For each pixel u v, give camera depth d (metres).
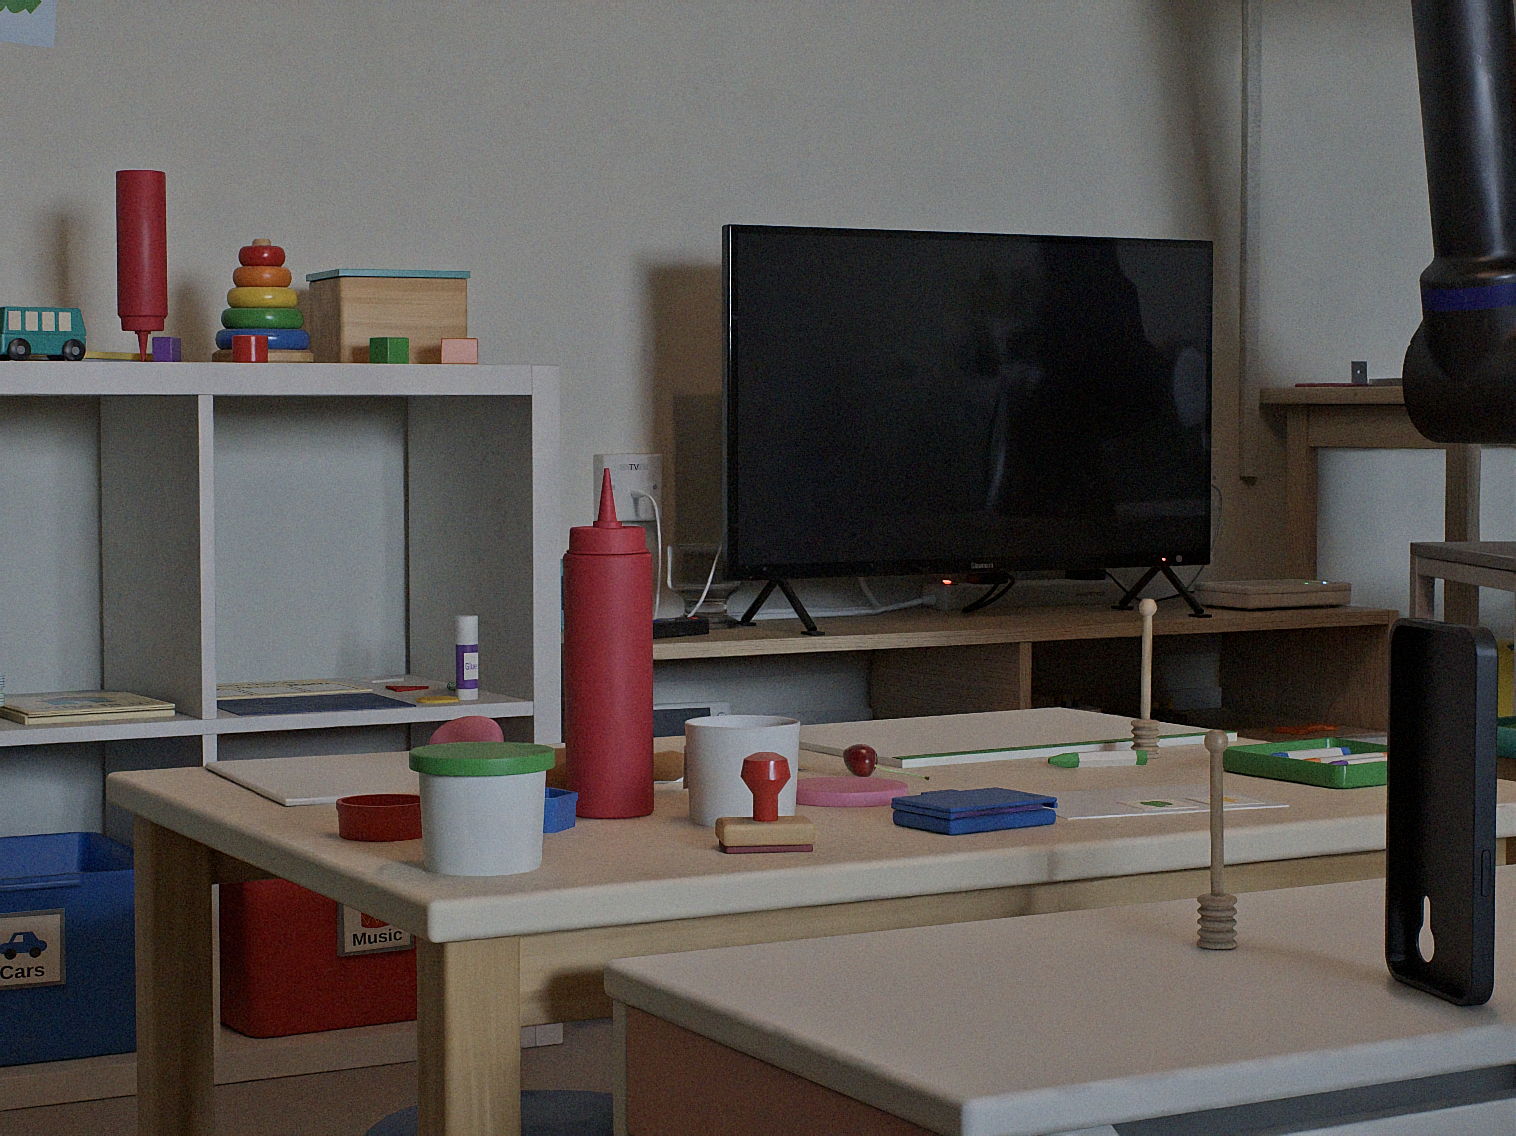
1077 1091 1.141
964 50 3.871
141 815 1.823
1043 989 1.329
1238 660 4.074
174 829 1.761
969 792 1.670
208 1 3.357
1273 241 4.145
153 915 1.857
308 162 3.427
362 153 3.460
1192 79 4.060
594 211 3.614
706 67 3.681
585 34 3.596
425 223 3.504
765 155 3.730
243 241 3.392
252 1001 3.084
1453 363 3.397
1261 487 4.158
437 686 3.351
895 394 3.520
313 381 3.035
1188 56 4.054
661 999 1.347
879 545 3.520
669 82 3.657
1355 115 4.208
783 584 3.448
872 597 3.762
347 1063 3.093
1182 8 4.045
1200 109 4.069
